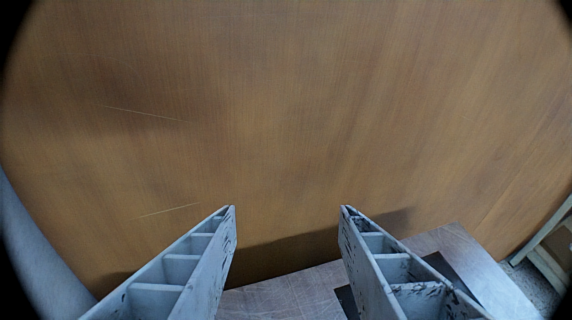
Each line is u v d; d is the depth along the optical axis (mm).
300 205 444
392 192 522
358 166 434
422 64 349
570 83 544
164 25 222
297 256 547
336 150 393
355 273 98
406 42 319
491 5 327
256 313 352
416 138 443
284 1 245
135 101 252
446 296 69
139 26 215
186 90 264
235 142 323
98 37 207
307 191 428
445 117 437
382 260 84
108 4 196
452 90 402
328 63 301
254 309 356
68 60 208
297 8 253
